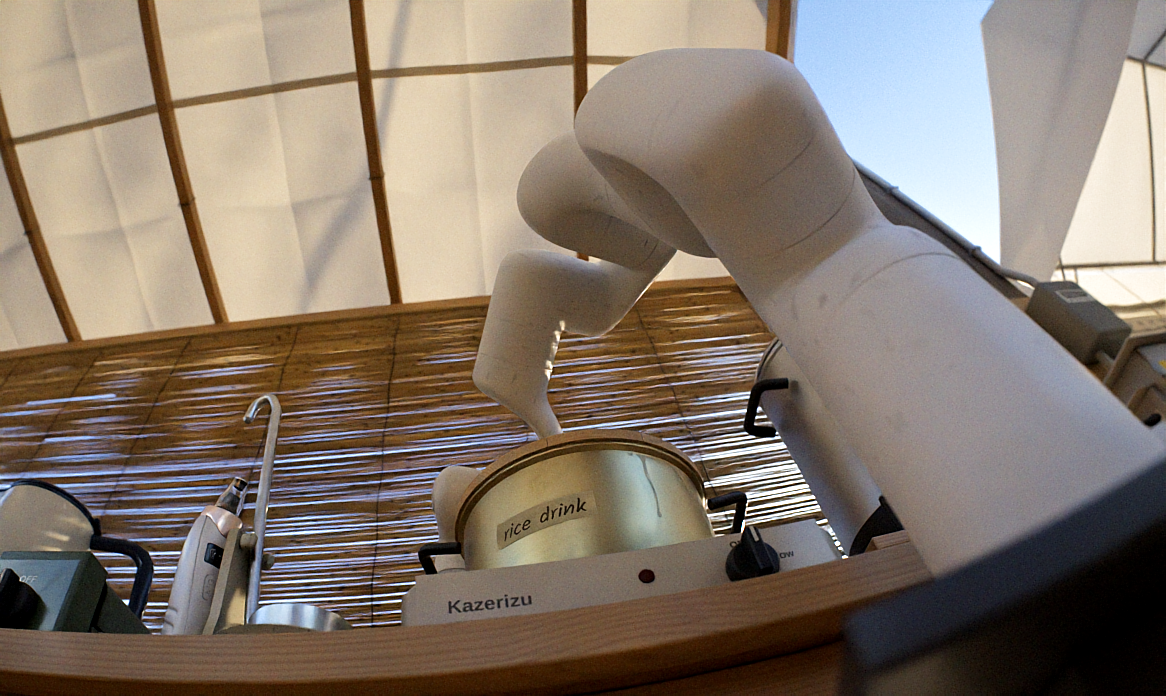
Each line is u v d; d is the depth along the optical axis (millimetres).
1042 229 1564
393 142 1362
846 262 261
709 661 288
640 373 1292
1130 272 1879
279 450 1098
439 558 703
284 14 1154
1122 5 1115
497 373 660
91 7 1034
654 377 1279
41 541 456
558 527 451
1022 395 176
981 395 185
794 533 373
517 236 1500
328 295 1507
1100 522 82
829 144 291
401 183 1412
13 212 1232
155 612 805
